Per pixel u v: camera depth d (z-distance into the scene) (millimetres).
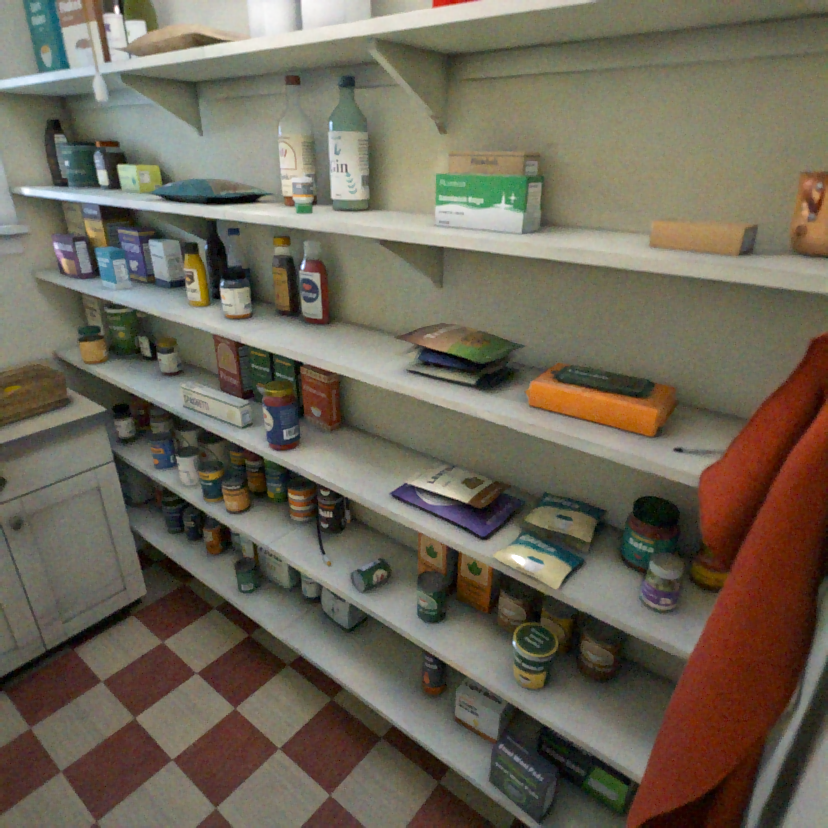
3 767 1731
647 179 923
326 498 1604
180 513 2177
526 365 1172
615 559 1076
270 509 1772
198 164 1637
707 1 660
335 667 1643
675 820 820
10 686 1992
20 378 1990
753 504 576
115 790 1672
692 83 843
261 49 1013
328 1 978
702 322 942
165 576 2514
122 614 2306
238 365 1693
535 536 1125
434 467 1283
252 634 2218
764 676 575
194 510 2145
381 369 1141
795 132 788
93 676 2033
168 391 1802
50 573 1962
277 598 1895
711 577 985
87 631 2210
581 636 1219
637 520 1041
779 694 581
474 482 1201
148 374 1937
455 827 1590
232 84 1415
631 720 1123
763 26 757
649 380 943
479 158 1010
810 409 549
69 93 1837
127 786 1683
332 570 1517
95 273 1994
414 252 1115
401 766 1747
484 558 1085
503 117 1037
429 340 1070
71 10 1617
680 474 791
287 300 1478
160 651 2138
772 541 535
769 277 650
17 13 1810
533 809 1261
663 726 681
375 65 1144
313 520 1722
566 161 993
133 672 2051
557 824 1264
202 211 1279
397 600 1418
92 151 1803
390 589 1453
